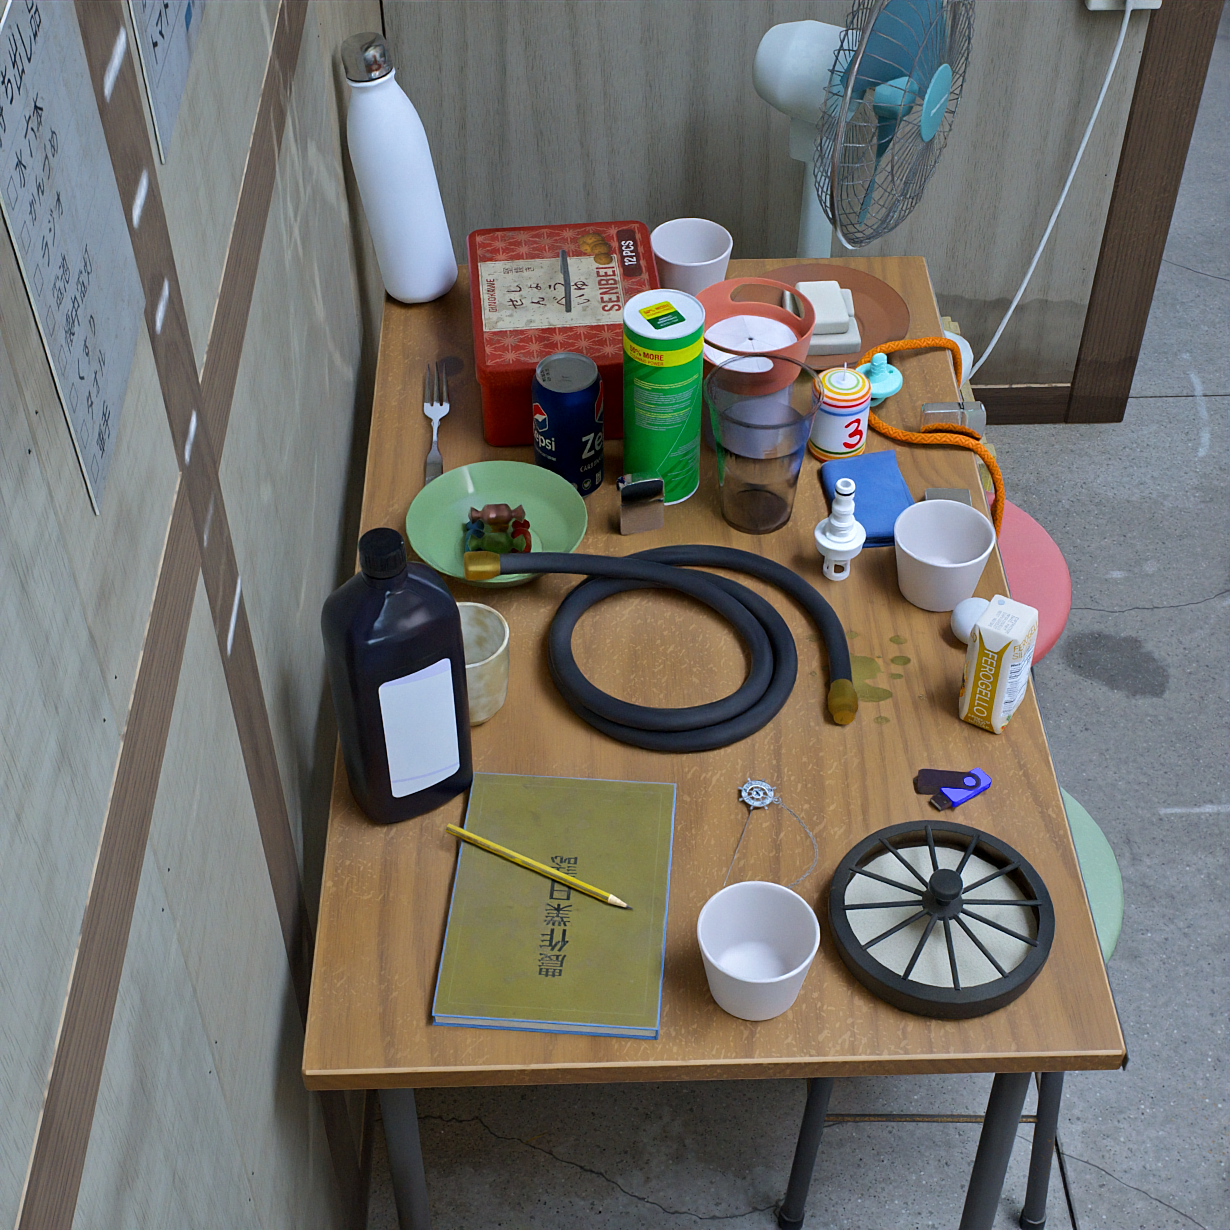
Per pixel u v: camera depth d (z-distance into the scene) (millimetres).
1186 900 1990
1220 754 2135
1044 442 2534
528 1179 1762
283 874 1308
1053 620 1738
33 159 742
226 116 1165
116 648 864
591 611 1510
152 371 949
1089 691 2206
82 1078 789
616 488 1618
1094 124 2236
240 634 1165
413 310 1806
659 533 1576
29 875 724
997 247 2355
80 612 804
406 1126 1341
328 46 1656
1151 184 2293
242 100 1223
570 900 1290
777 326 1612
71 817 783
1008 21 2139
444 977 1245
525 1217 1735
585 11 2116
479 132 2220
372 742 1279
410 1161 1375
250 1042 1178
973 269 2377
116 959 848
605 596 1499
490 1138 1793
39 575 745
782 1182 1759
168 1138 948
